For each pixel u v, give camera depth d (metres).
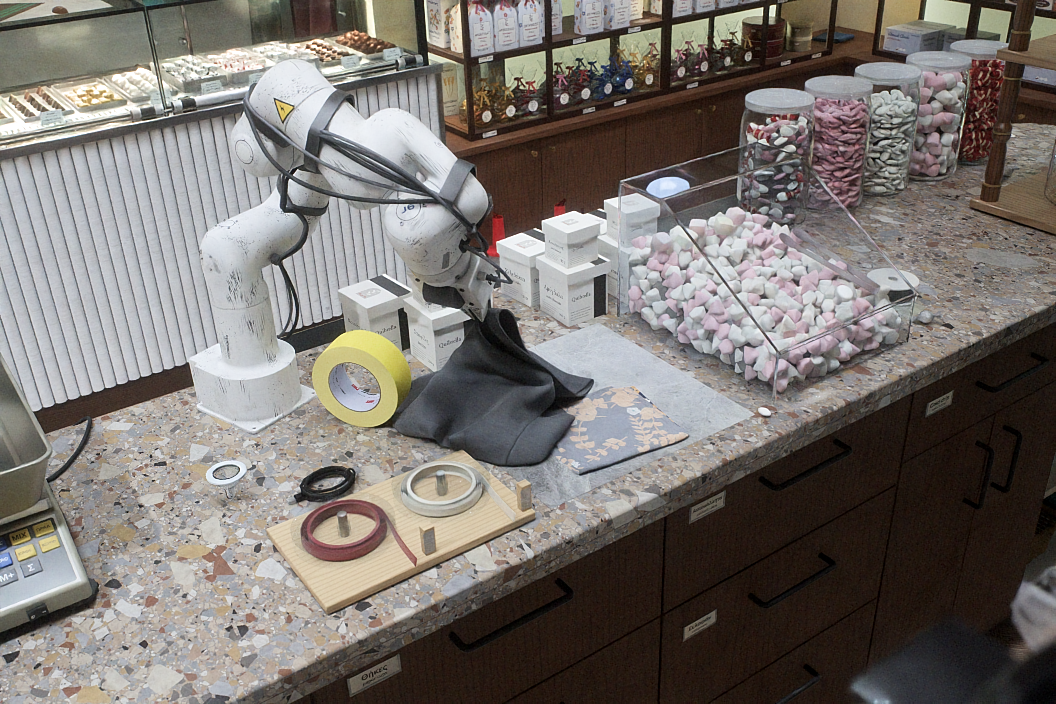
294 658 1.098
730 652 1.668
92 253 3.103
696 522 1.475
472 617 1.280
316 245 3.523
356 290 1.650
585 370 1.599
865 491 1.716
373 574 1.188
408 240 1.170
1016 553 2.181
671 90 4.309
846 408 1.500
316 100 1.194
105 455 1.442
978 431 1.865
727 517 1.514
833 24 4.711
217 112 3.145
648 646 1.527
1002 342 1.692
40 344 3.124
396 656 1.229
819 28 5.222
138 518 1.316
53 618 1.163
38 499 1.168
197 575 1.218
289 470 1.396
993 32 4.584
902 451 1.742
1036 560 2.422
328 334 1.749
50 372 3.171
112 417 1.528
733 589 1.600
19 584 1.136
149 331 3.299
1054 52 1.921
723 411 1.485
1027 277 1.829
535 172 4.014
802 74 4.658
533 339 1.692
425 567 1.208
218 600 1.180
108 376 3.279
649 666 1.549
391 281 1.675
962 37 4.532
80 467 1.419
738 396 1.520
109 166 3.034
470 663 1.312
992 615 2.237
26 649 1.123
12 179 2.898
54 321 3.116
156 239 3.200
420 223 1.167
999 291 1.785
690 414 1.481
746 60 4.508
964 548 2.023
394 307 1.627
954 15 4.712
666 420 1.462
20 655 1.115
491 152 3.861
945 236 1.995
